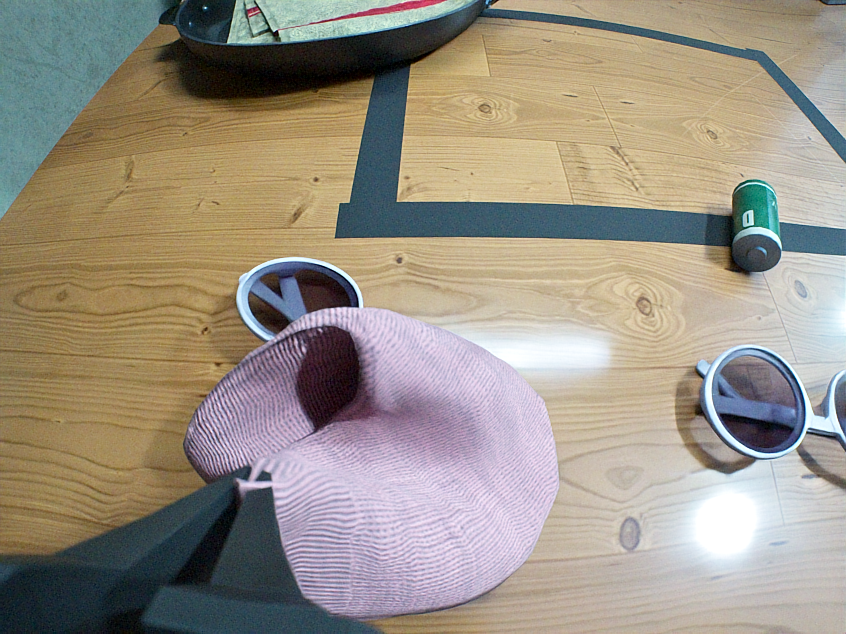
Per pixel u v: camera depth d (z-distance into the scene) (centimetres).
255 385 15.1
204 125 32.9
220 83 36.4
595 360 22.5
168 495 18.5
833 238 27.9
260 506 9.4
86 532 17.2
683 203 28.7
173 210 27.8
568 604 16.5
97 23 48.2
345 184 28.8
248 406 15.3
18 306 23.8
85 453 19.2
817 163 32.9
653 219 27.7
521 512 17.9
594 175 29.7
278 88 35.3
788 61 44.4
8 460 18.6
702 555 17.2
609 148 31.4
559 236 26.7
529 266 25.5
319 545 11.9
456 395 16.3
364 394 14.7
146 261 25.6
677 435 20.3
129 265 25.4
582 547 17.8
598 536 18.0
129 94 36.8
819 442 19.7
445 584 13.9
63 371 21.5
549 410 21.1
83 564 5.3
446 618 16.4
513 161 30.2
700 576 16.7
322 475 11.8
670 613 16.0
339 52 31.1
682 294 24.7
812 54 46.2
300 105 33.8
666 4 50.9
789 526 17.6
